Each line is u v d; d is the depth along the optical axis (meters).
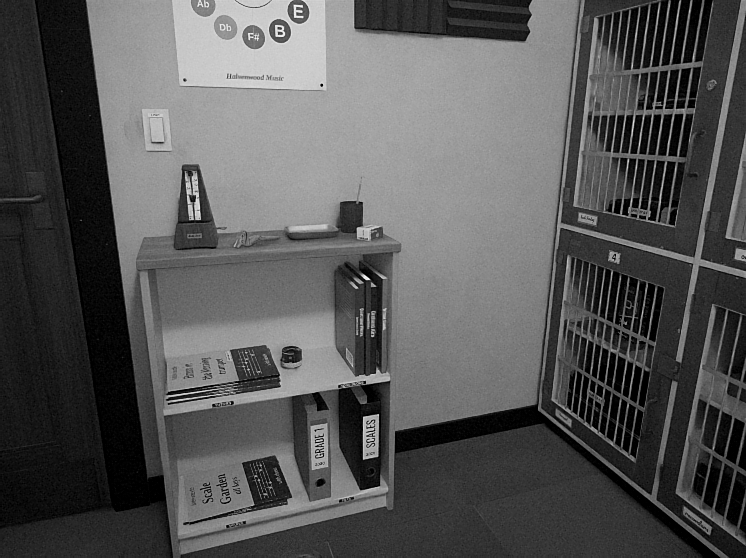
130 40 1.411
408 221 1.822
